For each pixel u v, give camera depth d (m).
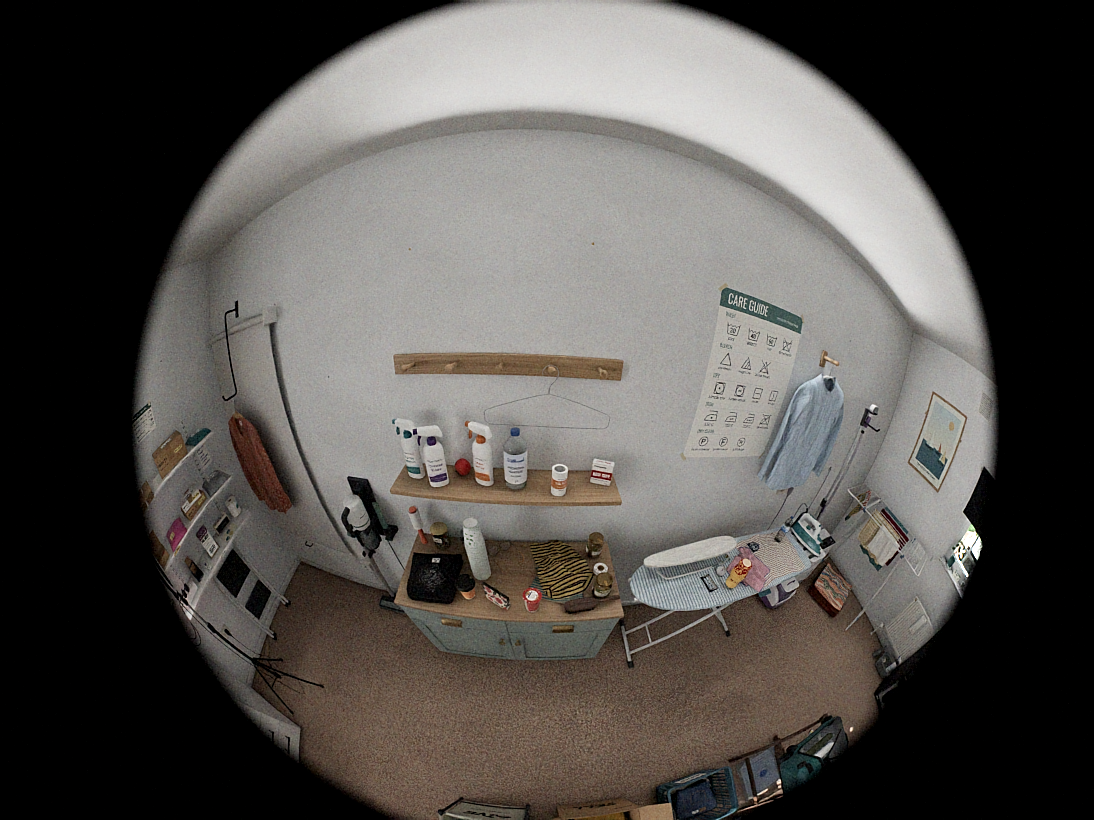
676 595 0.939
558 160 0.583
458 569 1.005
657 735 0.762
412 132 0.409
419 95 0.238
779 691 0.785
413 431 0.803
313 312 0.696
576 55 0.171
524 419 0.975
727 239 0.712
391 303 0.744
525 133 0.521
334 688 0.651
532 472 1.052
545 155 0.571
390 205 0.582
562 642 1.073
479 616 0.865
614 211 0.676
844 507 1.657
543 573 1.059
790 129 0.196
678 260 0.754
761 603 1.544
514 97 0.335
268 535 1.093
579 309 0.818
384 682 0.875
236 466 0.866
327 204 0.507
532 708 0.967
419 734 0.630
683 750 0.617
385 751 0.411
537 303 0.801
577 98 0.345
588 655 1.214
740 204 0.641
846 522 1.684
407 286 0.727
